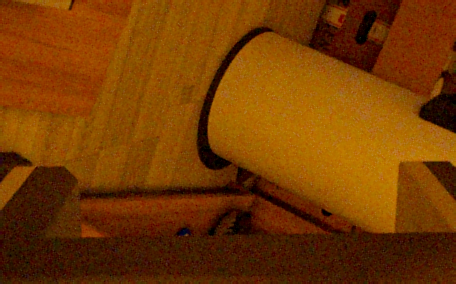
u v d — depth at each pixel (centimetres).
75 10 141.2
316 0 221.6
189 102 190.3
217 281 6.4
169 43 174.1
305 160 186.2
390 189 177.6
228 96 193.2
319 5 224.3
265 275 6.5
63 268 6.6
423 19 213.8
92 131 165.0
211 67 191.9
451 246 6.9
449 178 12.4
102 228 165.7
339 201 186.1
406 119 180.2
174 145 192.8
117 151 174.9
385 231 183.5
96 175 172.3
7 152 146.6
